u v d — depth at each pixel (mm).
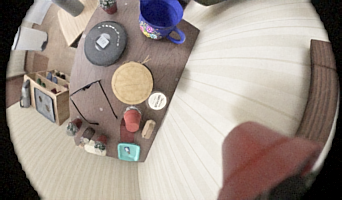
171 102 331
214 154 115
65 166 178
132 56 248
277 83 61
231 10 147
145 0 125
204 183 100
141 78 146
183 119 228
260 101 80
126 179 377
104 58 200
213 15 227
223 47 165
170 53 281
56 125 332
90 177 247
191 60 288
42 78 279
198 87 214
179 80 320
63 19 148
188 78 271
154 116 331
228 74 141
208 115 159
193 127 184
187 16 569
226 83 141
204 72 208
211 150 123
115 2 140
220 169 93
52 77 435
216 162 105
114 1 132
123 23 204
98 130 273
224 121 124
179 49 286
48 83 335
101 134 282
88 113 245
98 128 272
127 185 338
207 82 189
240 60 121
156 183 223
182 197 114
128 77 139
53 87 376
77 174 202
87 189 168
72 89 201
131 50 242
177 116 261
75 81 199
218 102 147
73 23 198
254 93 90
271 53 69
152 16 208
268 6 51
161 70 290
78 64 190
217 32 193
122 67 130
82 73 204
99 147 224
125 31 216
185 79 287
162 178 207
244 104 101
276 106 58
